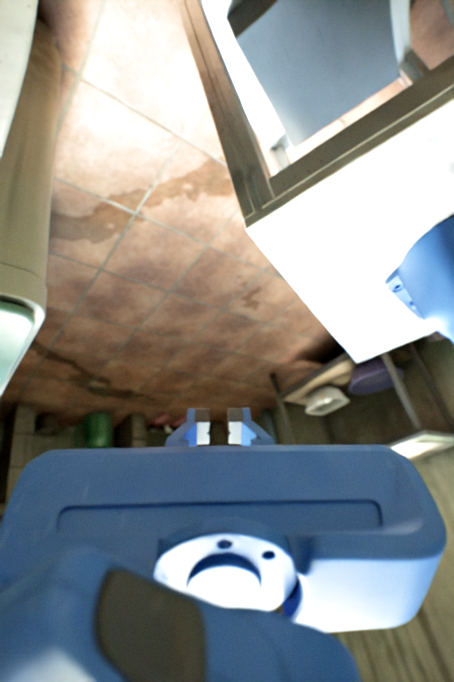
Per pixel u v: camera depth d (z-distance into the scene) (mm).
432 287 471
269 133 1009
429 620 1971
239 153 480
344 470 197
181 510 177
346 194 400
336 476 194
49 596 80
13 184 524
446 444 1916
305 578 151
